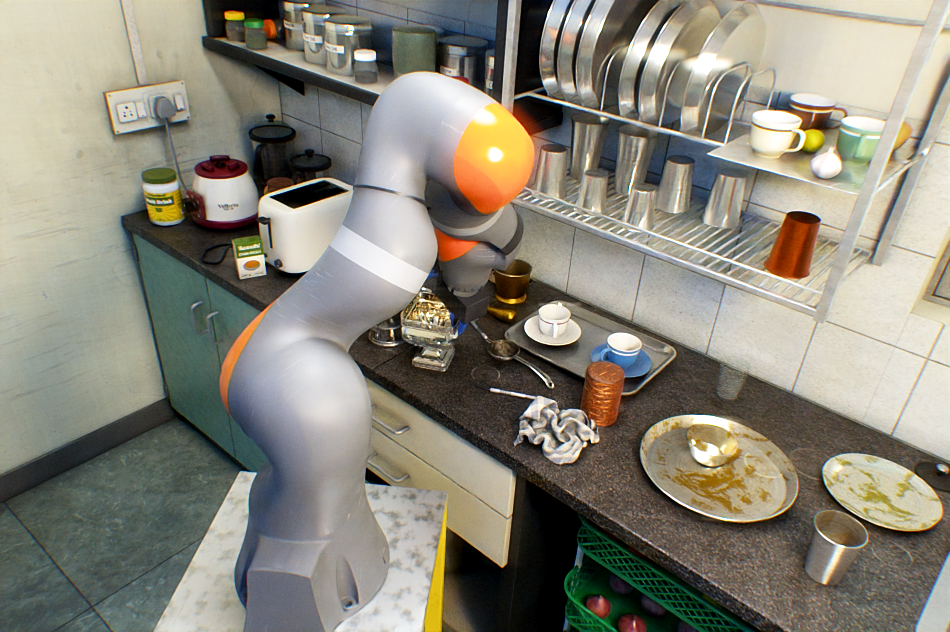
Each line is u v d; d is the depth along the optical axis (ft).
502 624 5.783
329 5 7.113
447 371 5.458
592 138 5.281
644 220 4.749
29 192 6.709
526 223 6.509
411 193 3.220
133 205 7.460
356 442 3.233
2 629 6.545
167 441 8.524
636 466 4.712
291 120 8.228
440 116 3.103
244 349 3.286
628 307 6.124
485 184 3.175
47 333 7.342
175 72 7.248
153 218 7.198
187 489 7.924
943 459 4.955
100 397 8.056
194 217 7.206
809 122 4.312
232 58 7.627
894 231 4.520
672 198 5.017
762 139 4.010
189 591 3.850
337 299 3.193
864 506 4.527
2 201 6.580
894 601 3.978
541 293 6.494
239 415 3.221
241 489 4.445
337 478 3.285
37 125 6.544
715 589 4.000
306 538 3.510
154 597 6.823
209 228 7.244
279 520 3.452
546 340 5.803
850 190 3.726
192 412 8.288
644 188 4.722
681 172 4.927
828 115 4.304
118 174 7.227
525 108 5.438
